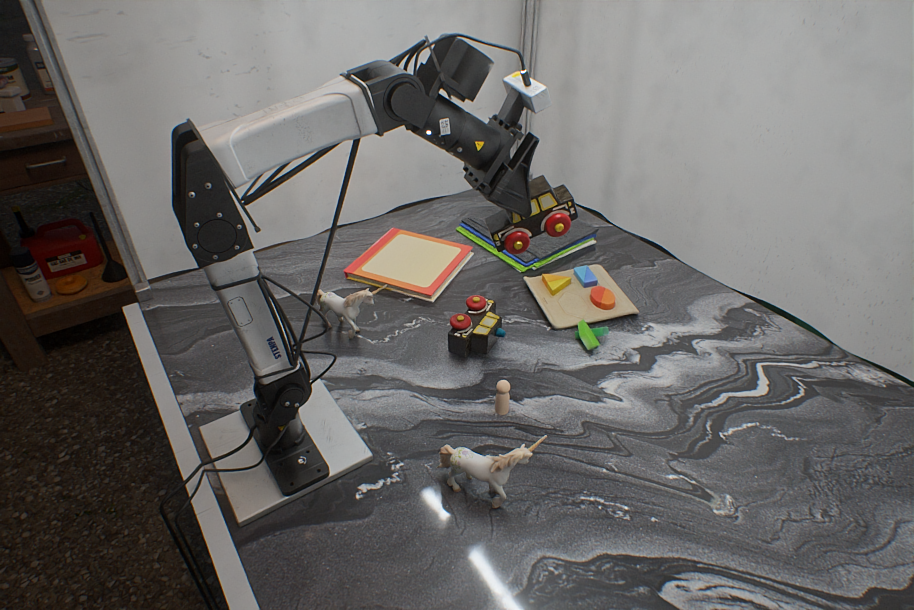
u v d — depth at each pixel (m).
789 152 1.046
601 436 0.899
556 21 1.408
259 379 0.752
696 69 1.144
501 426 0.914
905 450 0.881
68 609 1.418
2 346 2.212
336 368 1.020
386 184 1.463
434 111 0.692
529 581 0.712
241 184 0.613
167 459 1.788
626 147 1.342
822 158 1.011
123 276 2.226
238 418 0.906
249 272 0.673
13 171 1.793
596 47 1.327
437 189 1.564
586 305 1.152
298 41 1.173
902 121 0.890
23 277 2.037
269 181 0.703
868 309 1.012
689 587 0.708
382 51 1.290
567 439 0.894
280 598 0.693
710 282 1.247
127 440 1.847
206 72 1.101
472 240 1.382
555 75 1.473
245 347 0.730
